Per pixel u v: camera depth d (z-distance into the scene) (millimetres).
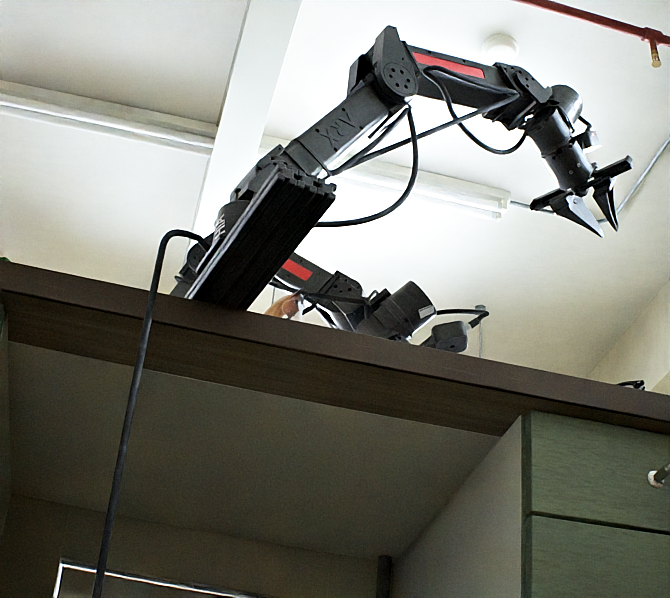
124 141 4556
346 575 1624
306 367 1200
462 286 5201
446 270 5109
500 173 4528
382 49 1379
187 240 5085
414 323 1548
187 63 4161
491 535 1255
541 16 3819
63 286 1138
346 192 4714
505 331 5483
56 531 1553
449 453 1338
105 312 1139
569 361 5664
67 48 4134
